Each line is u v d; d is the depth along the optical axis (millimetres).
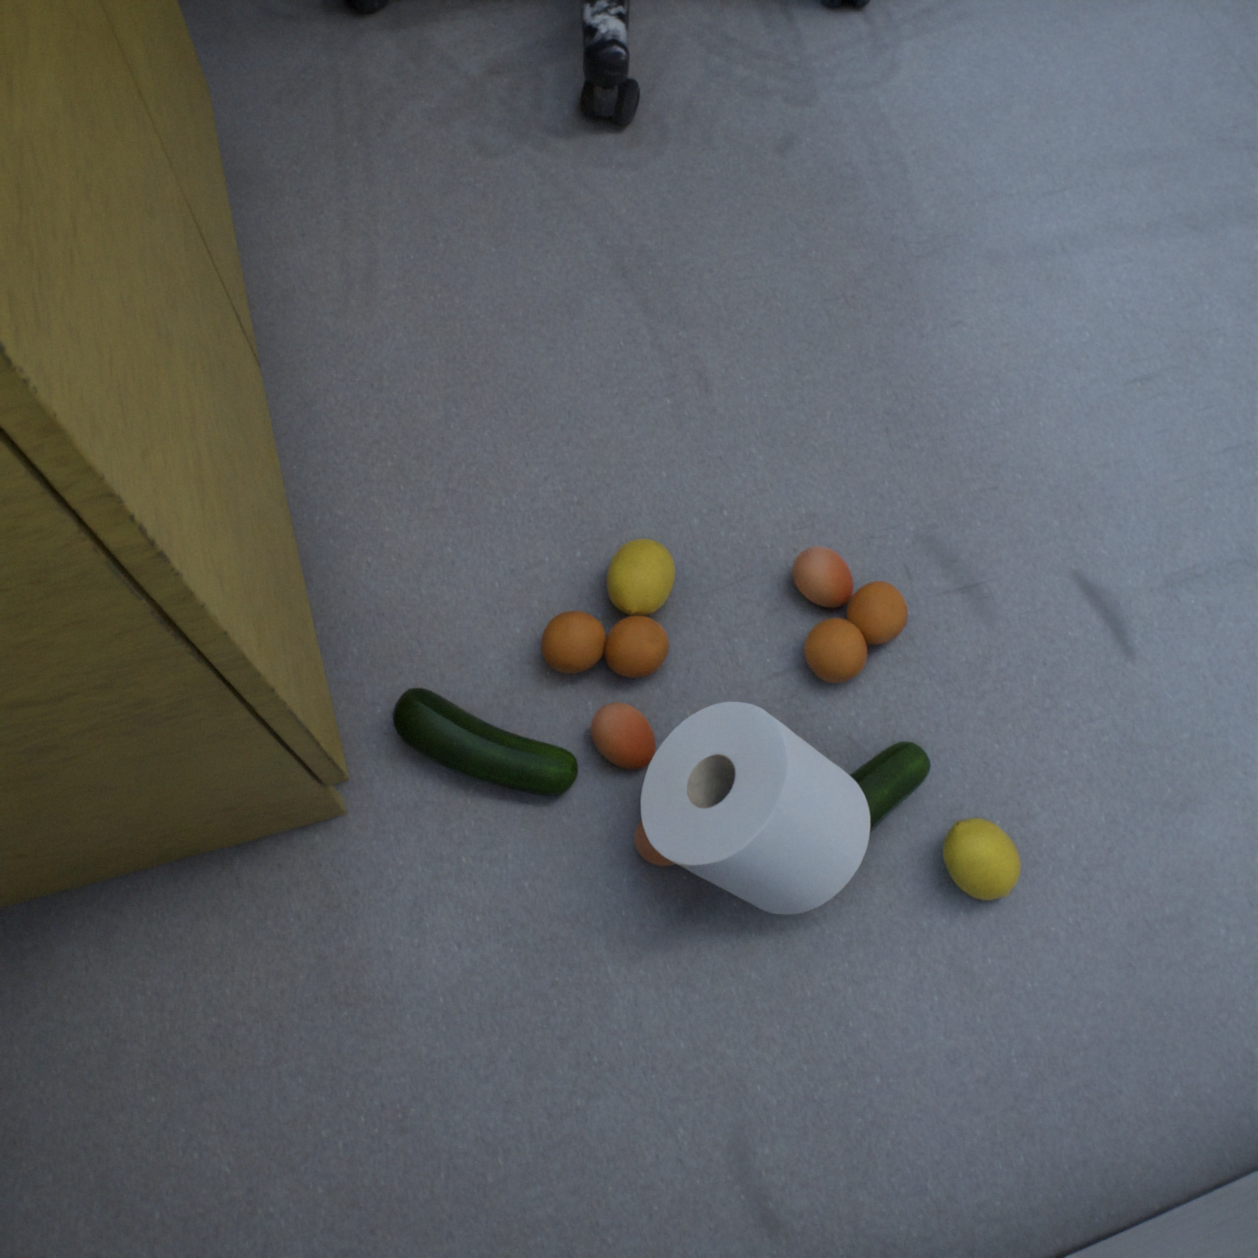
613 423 973
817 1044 788
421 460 957
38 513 365
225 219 900
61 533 381
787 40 1161
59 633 447
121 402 410
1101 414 987
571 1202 747
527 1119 767
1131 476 964
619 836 843
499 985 802
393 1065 779
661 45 1153
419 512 939
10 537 372
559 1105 771
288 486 947
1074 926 819
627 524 937
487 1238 737
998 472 962
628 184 1075
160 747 602
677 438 968
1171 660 900
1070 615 913
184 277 625
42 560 393
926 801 855
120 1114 760
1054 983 804
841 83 1137
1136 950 812
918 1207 746
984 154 1104
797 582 890
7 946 802
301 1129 761
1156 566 931
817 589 880
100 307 410
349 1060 780
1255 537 944
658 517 940
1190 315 1034
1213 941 814
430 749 827
